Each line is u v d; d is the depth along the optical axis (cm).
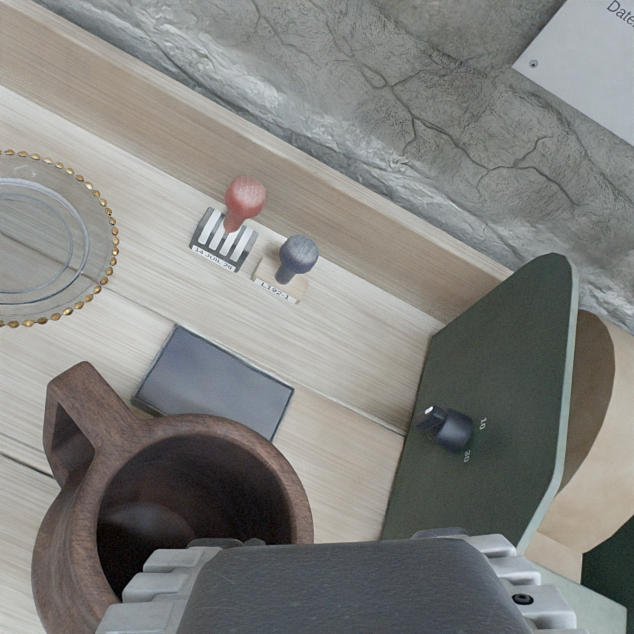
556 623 10.0
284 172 53.0
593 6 37.3
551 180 48.8
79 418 28.1
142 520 42.3
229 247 52.1
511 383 42.1
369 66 46.2
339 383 54.6
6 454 42.1
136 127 53.9
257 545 5.3
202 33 48.0
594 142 45.9
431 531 13.5
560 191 49.3
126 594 11.5
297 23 45.0
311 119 51.4
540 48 40.3
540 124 45.5
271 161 52.5
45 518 33.9
